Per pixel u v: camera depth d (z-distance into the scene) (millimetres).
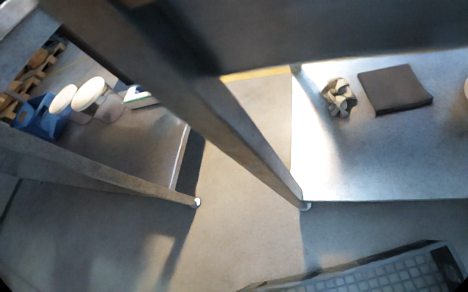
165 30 128
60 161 435
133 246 935
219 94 190
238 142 237
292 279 641
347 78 717
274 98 1048
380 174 540
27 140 375
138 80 150
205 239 835
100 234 1042
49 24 415
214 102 181
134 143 967
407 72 624
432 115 549
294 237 722
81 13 96
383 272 563
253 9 118
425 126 545
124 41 115
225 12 122
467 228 525
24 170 1331
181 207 947
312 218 732
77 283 942
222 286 718
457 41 111
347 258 624
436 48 119
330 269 623
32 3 359
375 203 673
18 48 363
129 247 940
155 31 120
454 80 565
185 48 147
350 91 651
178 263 821
